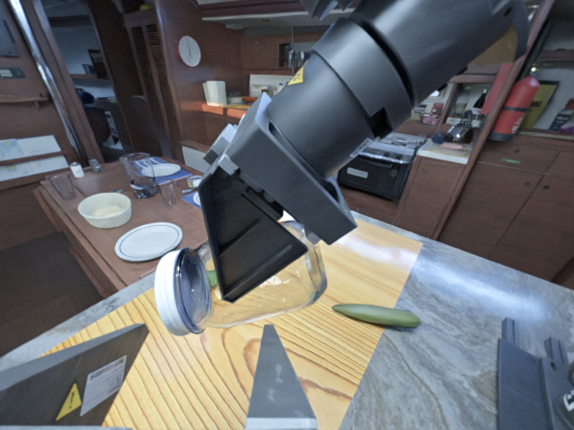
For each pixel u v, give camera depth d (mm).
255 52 2695
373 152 1745
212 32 2482
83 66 4049
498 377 386
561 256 1474
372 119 118
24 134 1698
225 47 2654
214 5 2183
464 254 689
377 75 95
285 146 113
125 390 374
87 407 105
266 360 97
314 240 119
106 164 1439
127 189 1191
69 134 1824
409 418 354
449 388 390
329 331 470
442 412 362
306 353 432
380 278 597
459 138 1624
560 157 1307
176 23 2194
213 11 2216
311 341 451
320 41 108
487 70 1602
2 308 1390
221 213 123
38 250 1836
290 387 76
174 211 1019
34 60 1560
